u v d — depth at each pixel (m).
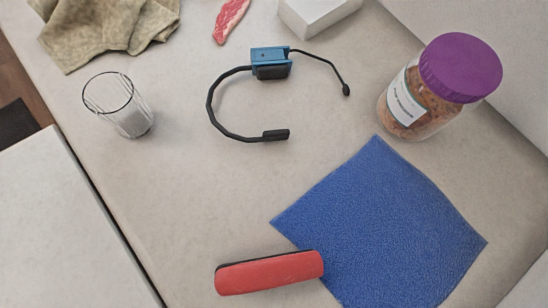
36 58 0.497
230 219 0.427
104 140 0.456
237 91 0.500
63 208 0.418
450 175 0.472
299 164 0.462
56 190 0.425
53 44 0.500
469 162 0.482
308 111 0.495
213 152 0.460
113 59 0.506
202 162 0.453
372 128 0.492
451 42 0.371
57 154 0.443
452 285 0.411
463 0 0.461
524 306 0.379
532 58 0.430
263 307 0.391
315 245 0.417
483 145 0.494
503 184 0.472
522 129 0.504
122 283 0.390
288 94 0.504
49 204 0.418
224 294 0.343
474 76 0.355
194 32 0.536
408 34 0.566
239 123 0.480
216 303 0.389
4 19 0.520
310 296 0.399
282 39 0.543
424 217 0.442
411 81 0.439
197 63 0.514
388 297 0.401
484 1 0.438
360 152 0.470
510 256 0.434
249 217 0.430
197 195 0.436
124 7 0.483
